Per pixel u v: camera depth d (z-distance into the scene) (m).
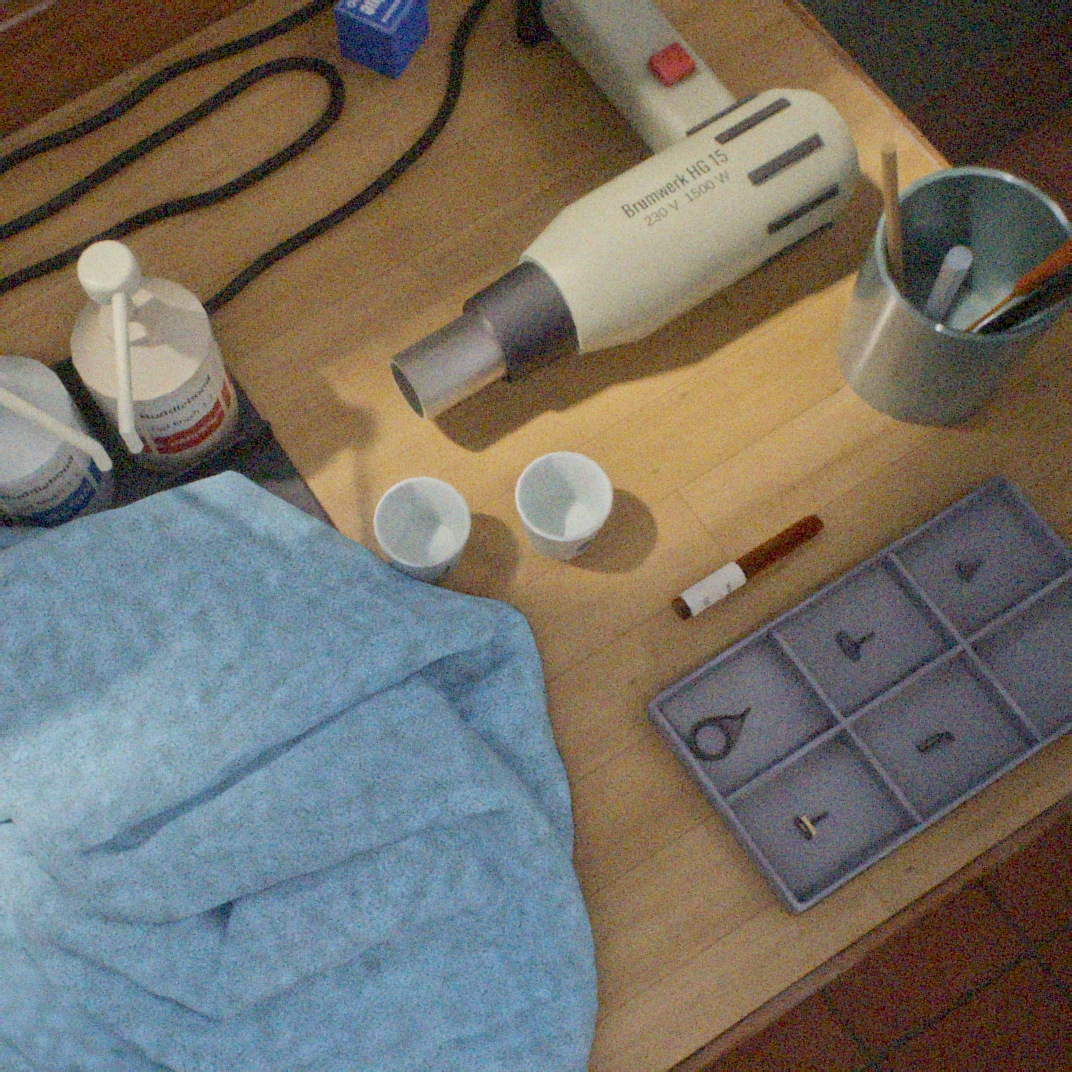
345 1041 0.577
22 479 0.607
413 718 0.599
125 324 0.563
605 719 0.644
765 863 0.602
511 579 0.668
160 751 0.592
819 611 0.651
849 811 0.622
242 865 0.573
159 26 0.758
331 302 0.721
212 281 0.729
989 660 0.640
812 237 0.682
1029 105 1.654
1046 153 1.706
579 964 0.588
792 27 0.760
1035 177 1.696
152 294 0.615
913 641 0.645
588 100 0.752
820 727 0.634
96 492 0.662
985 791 0.624
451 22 0.773
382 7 0.734
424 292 0.720
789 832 0.620
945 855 0.616
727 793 0.627
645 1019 0.601
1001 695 0.622
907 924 0.608
